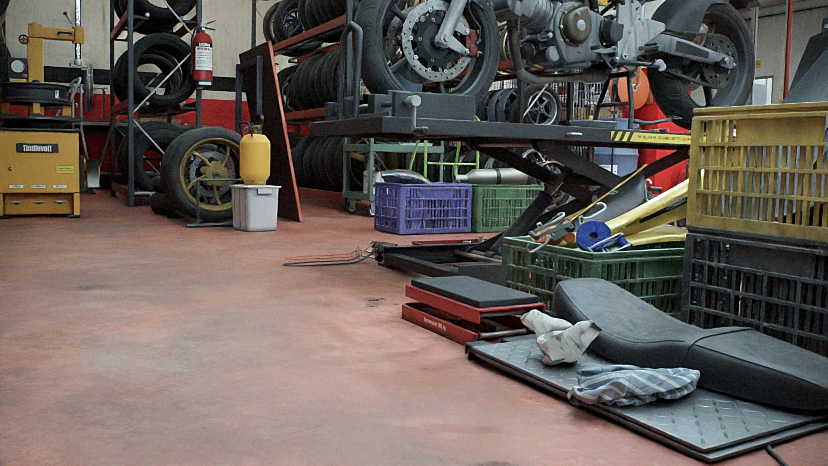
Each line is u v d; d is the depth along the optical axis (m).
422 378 1.520
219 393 1.388
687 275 1.854
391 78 2.610
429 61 2.656
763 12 12.813
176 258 3.169
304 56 8.533
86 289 2.399
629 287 1.968
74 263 2.952
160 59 6.826
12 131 4.759
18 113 8.595
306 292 2.452
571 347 1.469
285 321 2.013
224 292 2.414
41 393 1.351
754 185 1.857
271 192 4.364
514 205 5.065
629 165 5.385
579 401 1.332
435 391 1.436
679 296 2.053
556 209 3.352
